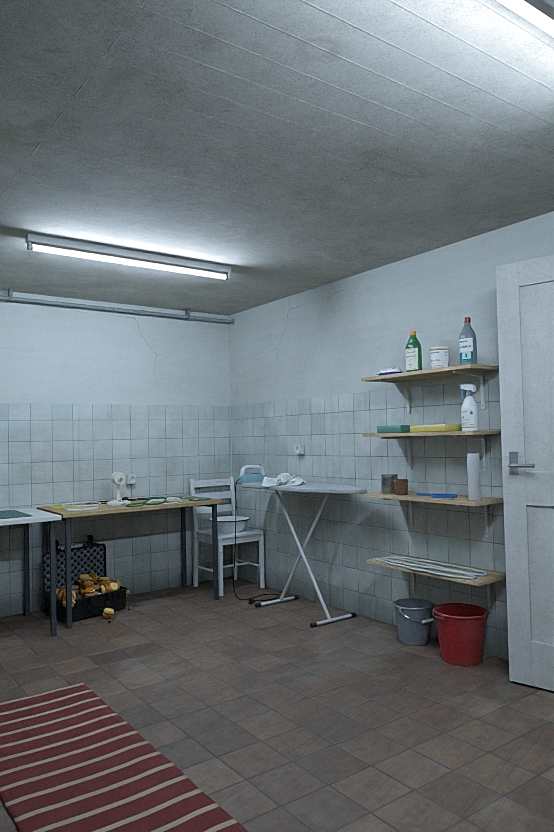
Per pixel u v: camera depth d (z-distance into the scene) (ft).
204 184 8.911
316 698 9.612
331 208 9.963
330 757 7.834
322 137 7.595
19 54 5.840
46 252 11.911
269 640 12.426
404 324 12.930
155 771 7.539
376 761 7.714
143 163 8.192
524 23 5.565
